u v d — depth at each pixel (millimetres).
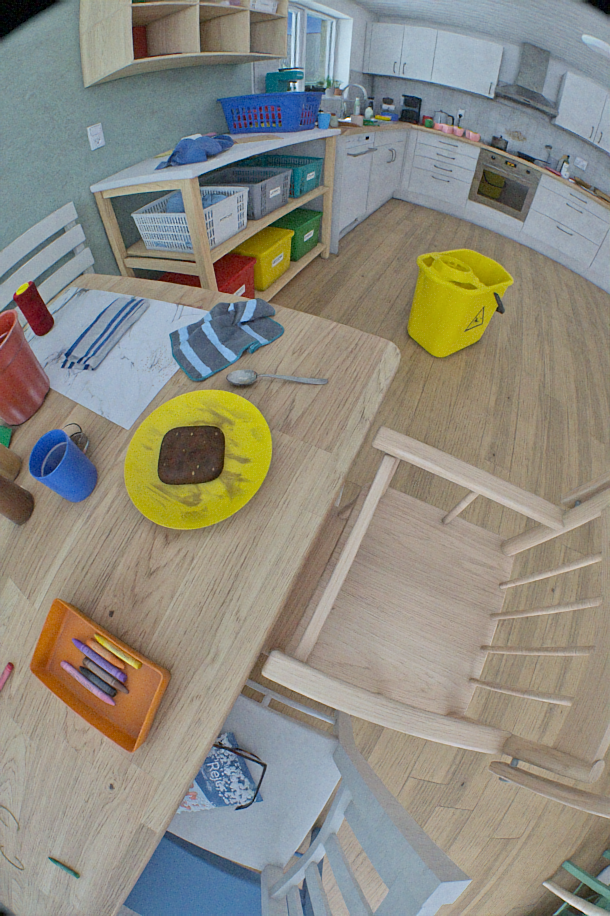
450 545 579
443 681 471
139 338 529
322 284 1804
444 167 2147
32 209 616
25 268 712
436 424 1372
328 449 437
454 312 1284
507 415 1421
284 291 1761
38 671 262
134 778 238
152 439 424
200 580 356
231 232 1112
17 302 444
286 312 561
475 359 1574
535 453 1334
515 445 1347
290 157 1366
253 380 478
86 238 927
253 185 1040
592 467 1319
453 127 1822
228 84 886
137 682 293
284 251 1541
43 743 233
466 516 1192
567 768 178
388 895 139
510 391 1492
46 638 284
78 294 619
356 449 439
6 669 262
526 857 517
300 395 475
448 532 590
